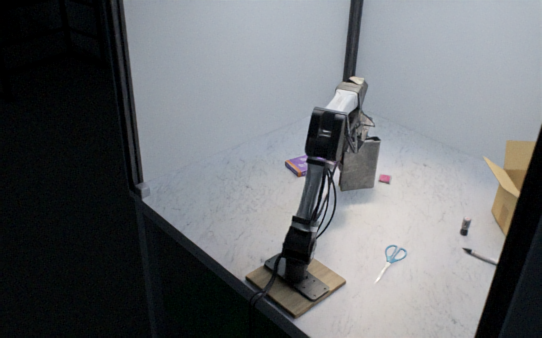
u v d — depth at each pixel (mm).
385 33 2309
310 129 1503
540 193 816
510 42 1937
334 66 2443
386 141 2289
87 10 4902
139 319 2481
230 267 1617
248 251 1679
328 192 1509
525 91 1959
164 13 1746
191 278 2712
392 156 2188
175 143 1997
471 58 2066
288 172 2063
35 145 3738
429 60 2200
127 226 3037
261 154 2168
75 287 2635
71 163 3562
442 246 1730
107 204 3201
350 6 2343
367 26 2364
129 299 2581
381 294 1545
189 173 2035
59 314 2490
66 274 2707
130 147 1818
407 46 2252
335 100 1575
